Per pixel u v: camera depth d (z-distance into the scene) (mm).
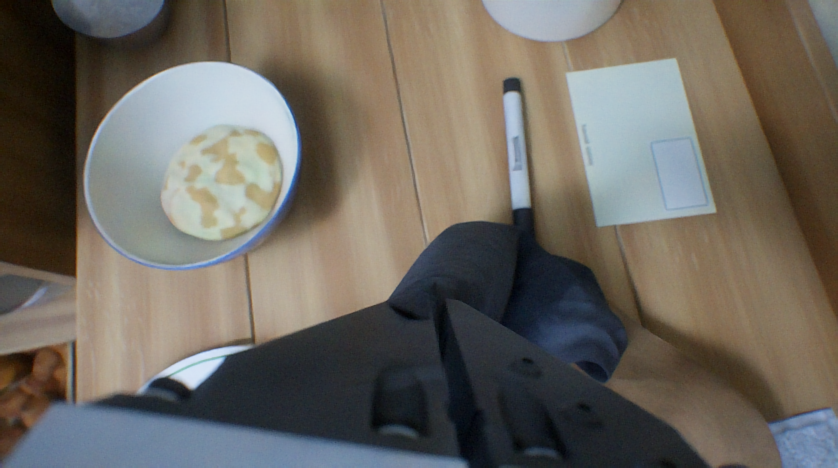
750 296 367
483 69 430
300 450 52
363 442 57
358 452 53
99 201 366
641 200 390
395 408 72
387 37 448
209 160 393
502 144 412
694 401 295
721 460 292
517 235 357
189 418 54
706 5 426
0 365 1119
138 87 377
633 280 378
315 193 417
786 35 350
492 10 430
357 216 409
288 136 391
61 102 471
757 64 385
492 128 417
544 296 340
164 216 402
